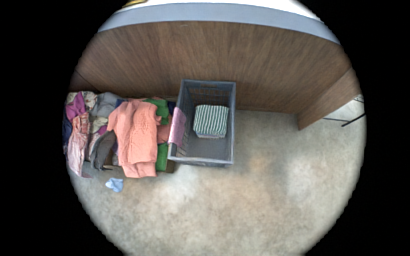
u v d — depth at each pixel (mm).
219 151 972
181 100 749
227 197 882
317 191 882
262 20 244
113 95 822
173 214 845
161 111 858
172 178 920
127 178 916
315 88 737
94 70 707
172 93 929
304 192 883
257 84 770
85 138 713
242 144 998
